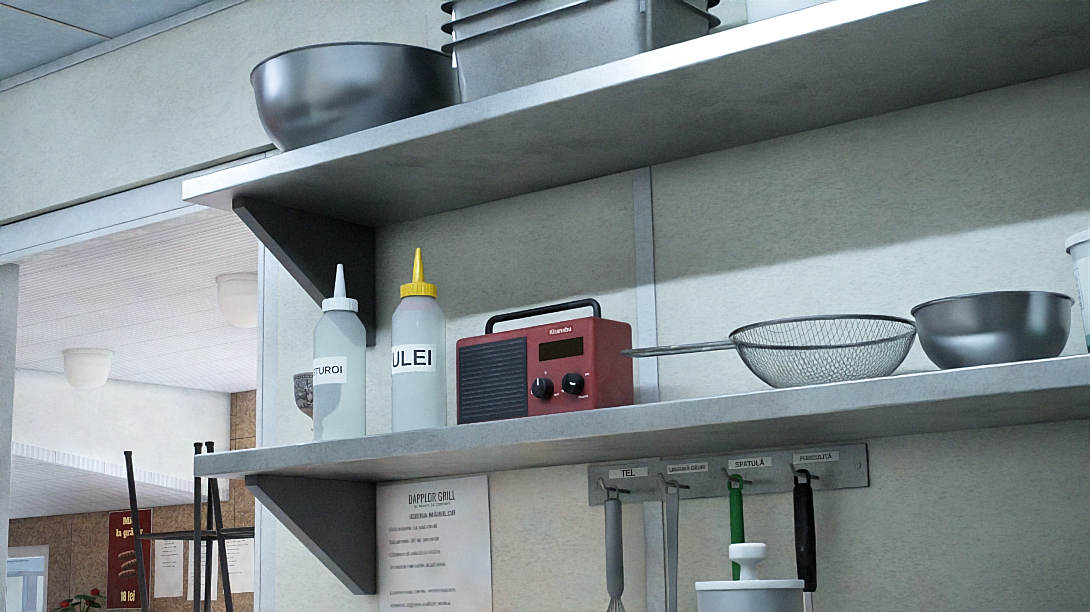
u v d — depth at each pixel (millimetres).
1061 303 1531
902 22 1570
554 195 2167
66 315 5438
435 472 2157
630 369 1905
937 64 1696
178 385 7175
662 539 1978
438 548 2209
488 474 2172
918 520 1773
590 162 2045
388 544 2269
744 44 1644
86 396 6827
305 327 2441
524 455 1939
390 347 2322
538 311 1971
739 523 1865
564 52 1868
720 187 1999
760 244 1951
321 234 2281
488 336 1974
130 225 2790
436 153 1989
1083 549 1654
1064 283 1706
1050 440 1692
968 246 1780
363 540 2265
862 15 1562
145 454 7031
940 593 1745
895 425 1689
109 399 6919
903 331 1815
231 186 2131
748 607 1453
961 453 1752
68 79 2933
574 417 1754
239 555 7272
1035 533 1688
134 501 4934
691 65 1685
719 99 1799
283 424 2443
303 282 2259
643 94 1775
